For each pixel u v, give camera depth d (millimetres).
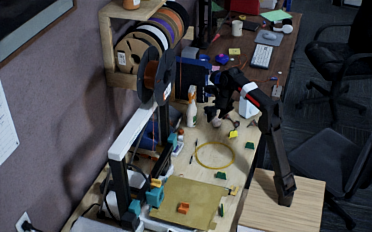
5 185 1290
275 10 3566
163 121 1703
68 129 1624
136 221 1466
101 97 1847
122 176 1364
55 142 1548
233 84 1673
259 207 1706
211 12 2571
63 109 1562
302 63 4281
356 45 3473
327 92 3664
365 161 2067
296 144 3271
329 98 3600
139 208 1490
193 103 2138
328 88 3903
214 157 2012
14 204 1353
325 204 2762
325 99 3602
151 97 1548
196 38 3121
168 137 1755
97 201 1795
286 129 3424
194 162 1987
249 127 2190
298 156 2489
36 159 1444
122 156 1328
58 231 1675
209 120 1837
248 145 2043
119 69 1968
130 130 1397
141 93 1420
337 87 3519
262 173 1865
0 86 1188
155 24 1864
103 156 1977
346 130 3394
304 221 1635
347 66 3070
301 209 1687
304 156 2482
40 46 1345
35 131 1410
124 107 2108
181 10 2059
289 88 3908
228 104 1849
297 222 1633
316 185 1793
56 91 1493
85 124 1751
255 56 2858
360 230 2562
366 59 3369
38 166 1463
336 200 2785
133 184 1793
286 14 3474
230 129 2180
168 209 1630
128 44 1823
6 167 1283
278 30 3198
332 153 2510
